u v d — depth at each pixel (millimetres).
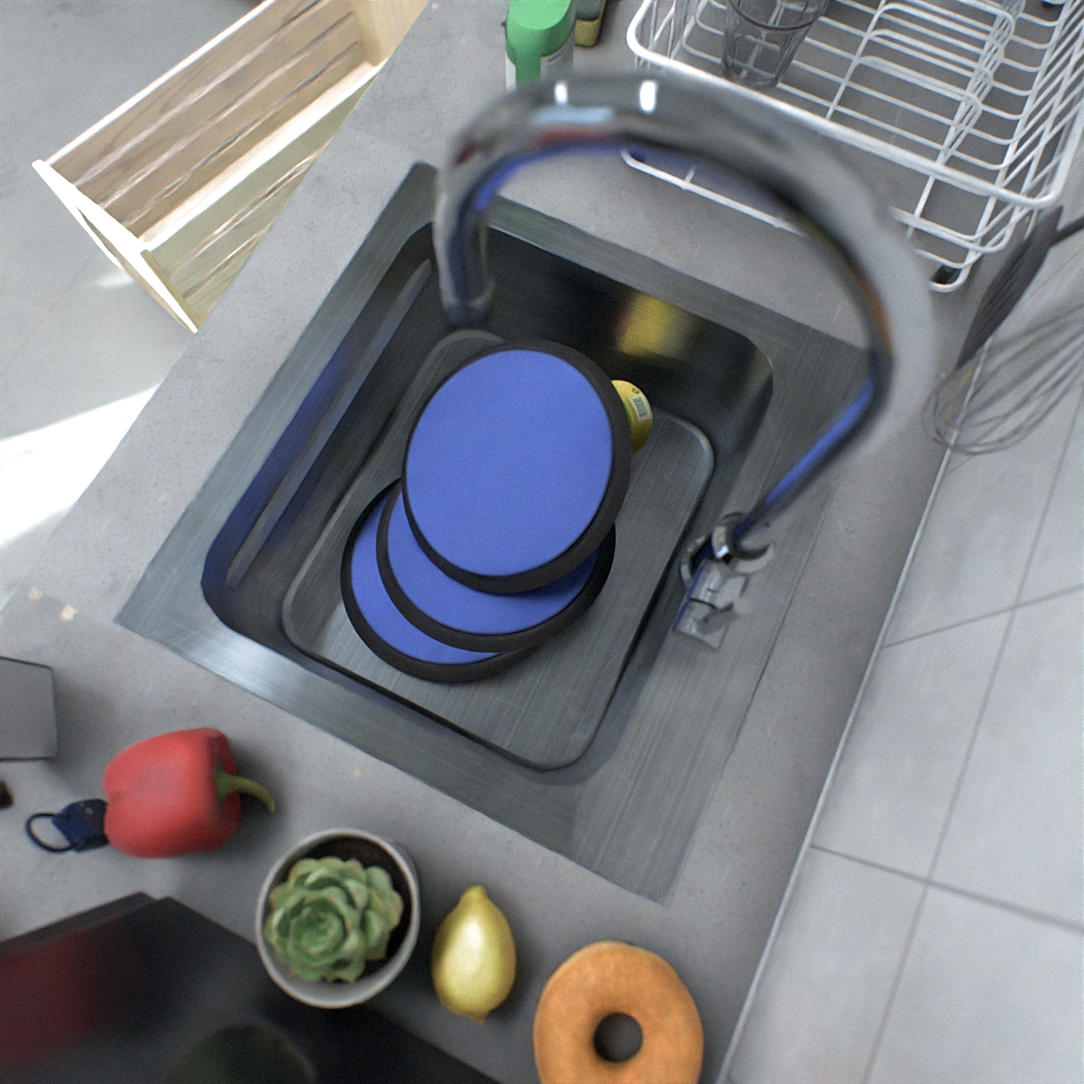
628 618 685
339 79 1726
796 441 564
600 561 650
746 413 640
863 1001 349
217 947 419
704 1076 451
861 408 277
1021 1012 257
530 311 695
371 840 426
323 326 584
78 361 1572
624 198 624
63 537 536
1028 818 298
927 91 660
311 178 624
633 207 622
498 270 662
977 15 686
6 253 1641
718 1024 459
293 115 1696
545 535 595
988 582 417
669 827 488
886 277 217
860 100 656
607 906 476
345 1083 349
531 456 609
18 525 1473
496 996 422
